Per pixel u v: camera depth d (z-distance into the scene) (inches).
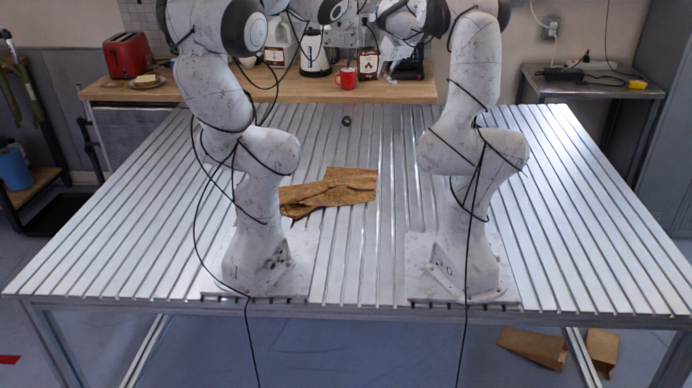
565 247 54.77
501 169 42.60
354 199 62.66
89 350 88.49
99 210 61.56
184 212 61.10
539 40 108.00
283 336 90.50
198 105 36.37
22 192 121.76
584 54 109.00
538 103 97.30
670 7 94.55
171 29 34.96
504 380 81.88
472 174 43.49
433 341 89.00
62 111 125.88
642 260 52.02
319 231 56.28
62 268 52.34
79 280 50.70
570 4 103.51
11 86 123.04
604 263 51.70
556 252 53.33
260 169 43.38
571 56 109.44
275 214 48.23
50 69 119.78
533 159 71.02
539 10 104.58
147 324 93.49
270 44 104.61
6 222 122.63
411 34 58.28
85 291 49.59
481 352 86.78
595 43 107.54
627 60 109.08
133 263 52.85
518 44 108.79
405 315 48.64
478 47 40.22
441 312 47.84
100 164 134.19
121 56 99.60
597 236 55.60
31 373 84.52
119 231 57.77
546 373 82.92
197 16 33.33
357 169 69.16
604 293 47.98
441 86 115.33
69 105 124.85
